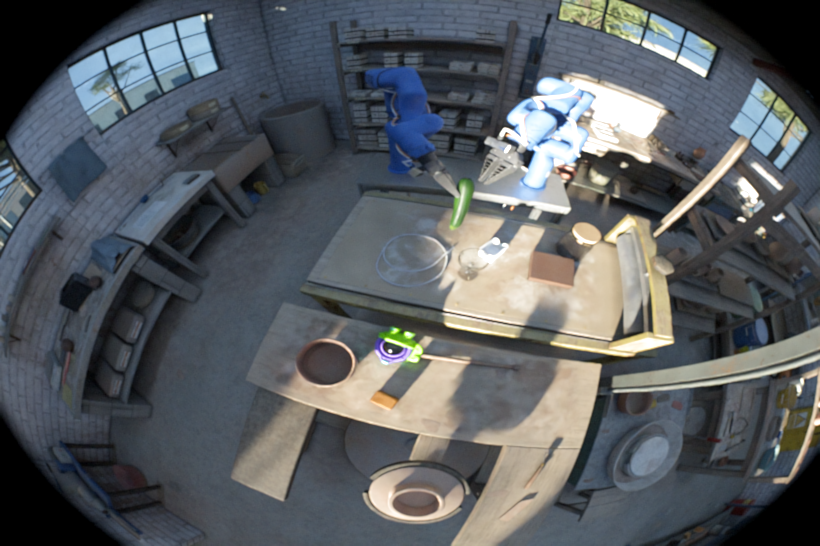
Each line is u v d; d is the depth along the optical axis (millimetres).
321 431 1262
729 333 1206
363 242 970
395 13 1053
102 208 974
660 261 659
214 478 951
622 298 858
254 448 667
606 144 1509
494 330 812
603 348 771
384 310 845
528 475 571
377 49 1520
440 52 1493
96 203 903
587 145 1601
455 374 765
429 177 1146
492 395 728
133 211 1256
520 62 1431
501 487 552
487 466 1105
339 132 2722
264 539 666
